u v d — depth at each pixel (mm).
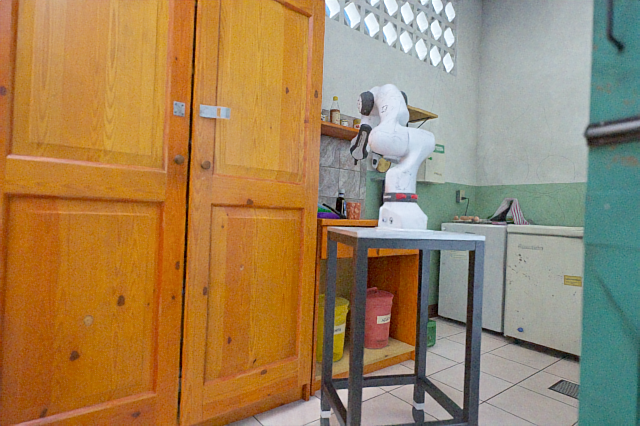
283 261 1583
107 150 1178
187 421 1315
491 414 1672
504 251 2771
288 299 1606
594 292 773
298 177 1635
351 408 1130
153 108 1262
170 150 1294
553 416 1677
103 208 1180
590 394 772
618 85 748
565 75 3044
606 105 766
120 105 1198
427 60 3164
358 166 2633
